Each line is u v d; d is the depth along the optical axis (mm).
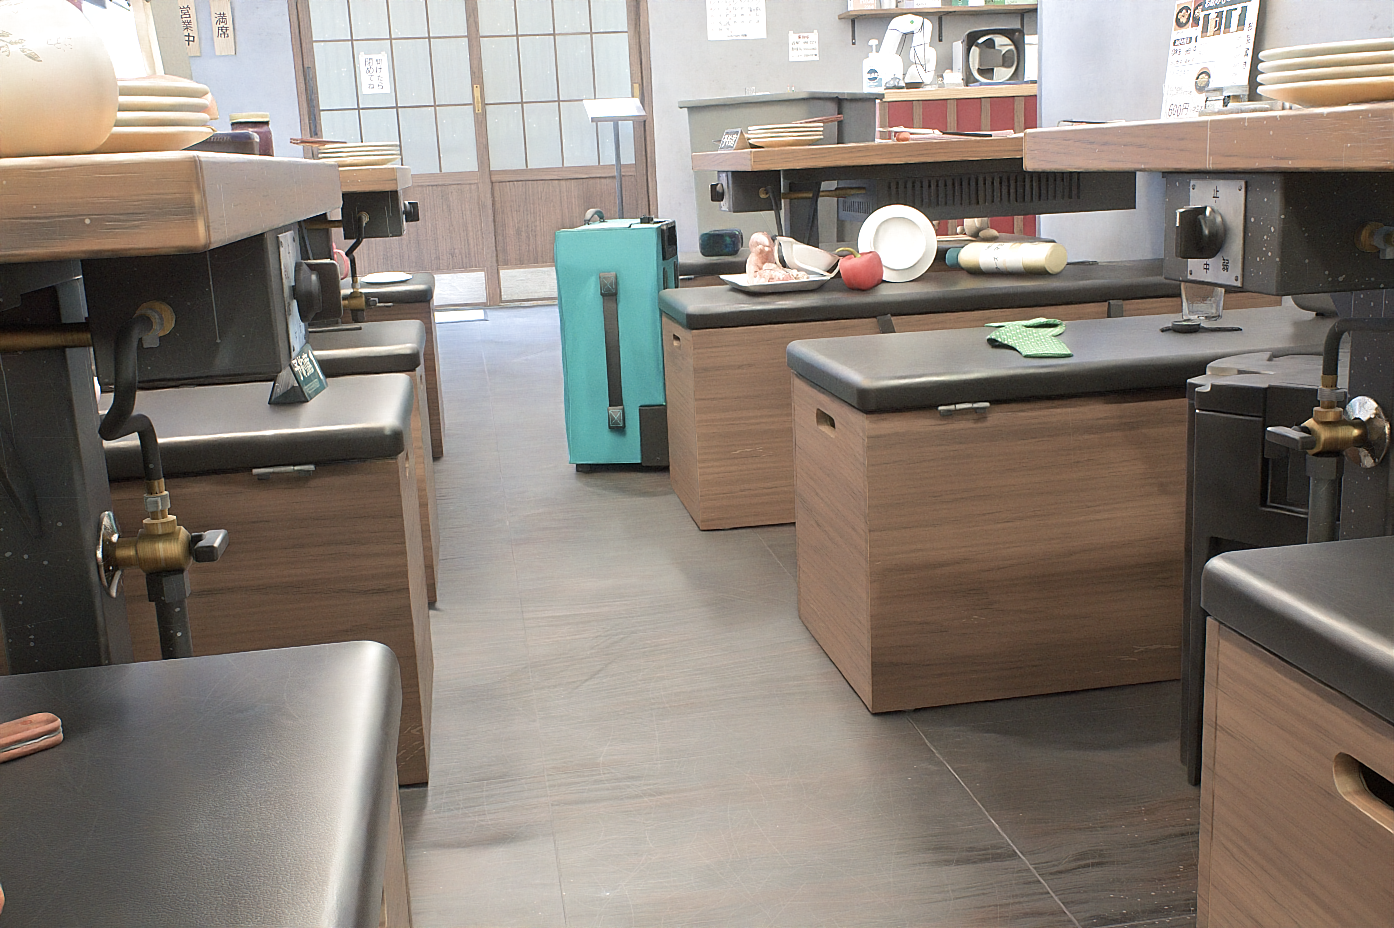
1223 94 2959
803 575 2024
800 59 6961
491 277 6964
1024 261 2693
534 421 3805
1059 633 1733
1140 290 2630
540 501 2894
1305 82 1031
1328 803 779
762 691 1810
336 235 6811
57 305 883
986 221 3821
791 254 2635
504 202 6957
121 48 5630
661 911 1292
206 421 1531
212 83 6532
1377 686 713
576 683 1869
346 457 1481
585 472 3145
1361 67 1001
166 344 846
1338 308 1213
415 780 1577
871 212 3021
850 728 1680
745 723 1710
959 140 2768
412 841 1450
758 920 1269
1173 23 3326
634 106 6673
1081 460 1689
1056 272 2699
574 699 1813
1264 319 1932
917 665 1709
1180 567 1742
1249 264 1042
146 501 932
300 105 6630
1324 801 782
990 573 1700
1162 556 1734
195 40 6454
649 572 2357
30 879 530
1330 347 1115
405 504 1579
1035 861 1349
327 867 535
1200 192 1099
